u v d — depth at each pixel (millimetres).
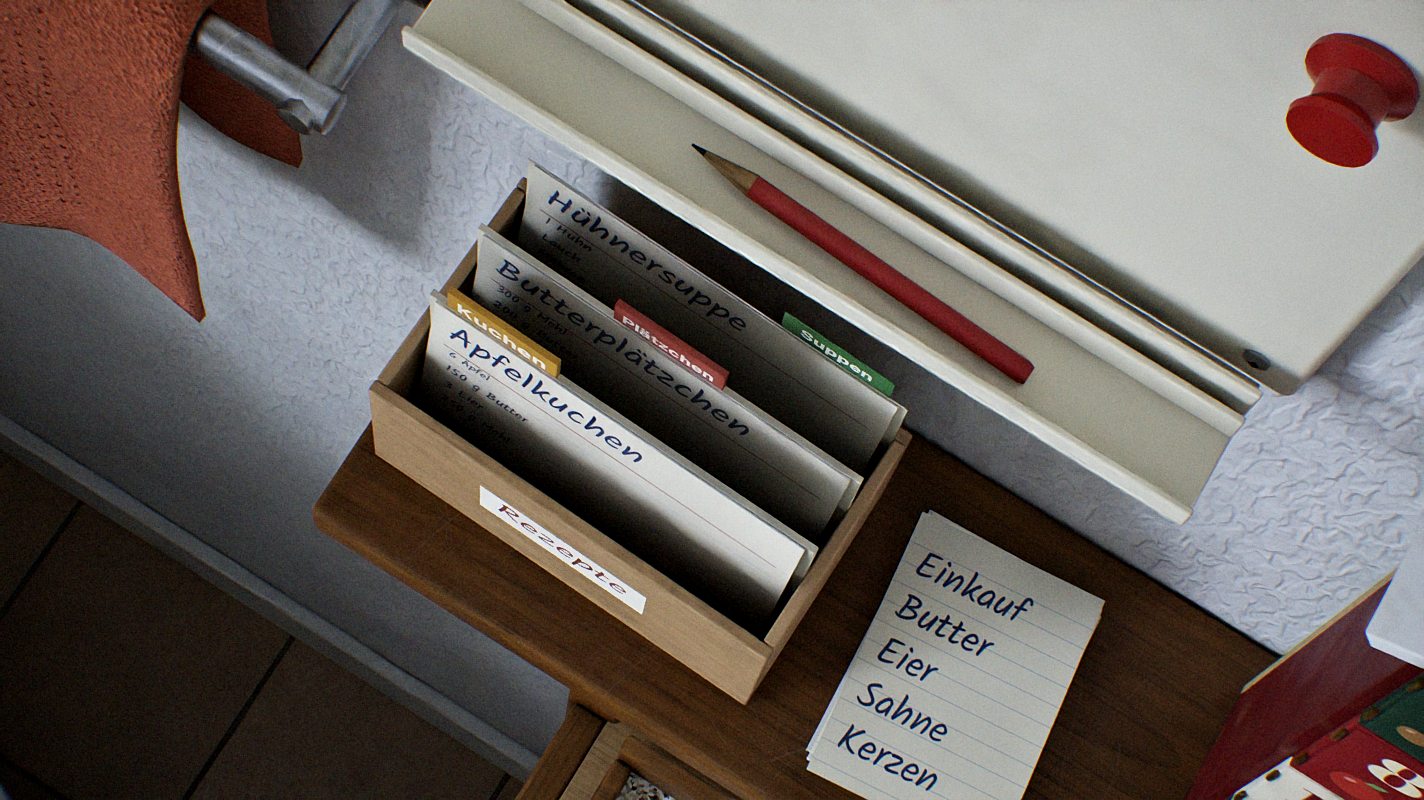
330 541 1793
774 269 787
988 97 738
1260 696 947
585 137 788
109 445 1940
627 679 978
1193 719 992
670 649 974
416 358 940
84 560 2109
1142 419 786
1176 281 768
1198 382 784
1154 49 669
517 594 983
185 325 1513
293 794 2071
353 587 1882
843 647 988
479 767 2089
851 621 992
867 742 972
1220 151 693
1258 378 791
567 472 940
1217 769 947
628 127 798
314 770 2078
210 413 1668
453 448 920
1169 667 997
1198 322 782
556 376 893
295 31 1027
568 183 1002
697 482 891
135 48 888
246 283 1368
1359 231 688
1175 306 782
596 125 798
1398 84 615
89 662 2086
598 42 798
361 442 995
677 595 911
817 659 986
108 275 1515
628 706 975
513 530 965
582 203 916
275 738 2082
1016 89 725
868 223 796
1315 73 628
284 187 1198
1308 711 840
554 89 800
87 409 1874
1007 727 978
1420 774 787
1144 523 969
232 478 1797
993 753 975
